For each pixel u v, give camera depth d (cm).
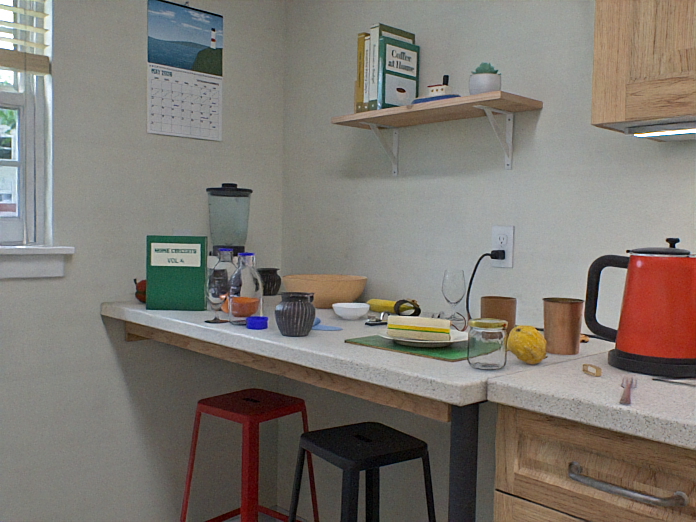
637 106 126.6
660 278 120.7
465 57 195.0
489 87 175.5
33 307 199.5
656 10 123.9
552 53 174.8
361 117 199.3
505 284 186.5
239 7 242.0
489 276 190.3
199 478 240.7
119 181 215.3
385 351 138.0
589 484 99.7
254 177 250.1
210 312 194.2
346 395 234.5
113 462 218.6
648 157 157.4
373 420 225.1
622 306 127.4
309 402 249.2
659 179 155.7
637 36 127.2
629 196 160.9
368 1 223.1
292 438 257.0
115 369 217.5
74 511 210.8
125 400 220.3
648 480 98.1
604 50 131.1
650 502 93.4
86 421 212.0
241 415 196.9
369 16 222.9
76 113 205.1
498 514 116.7
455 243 198.8
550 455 109.4
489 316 152.9
